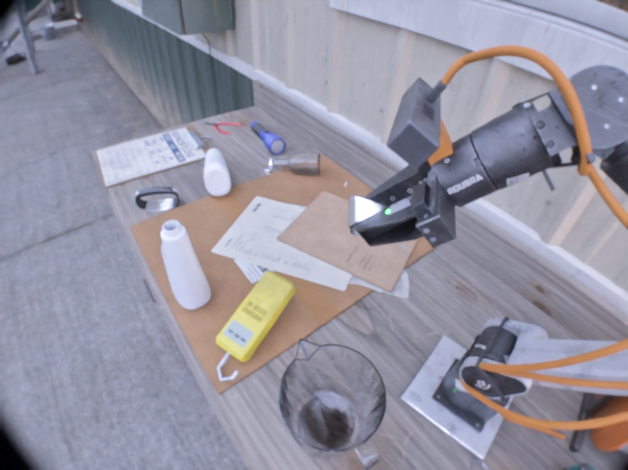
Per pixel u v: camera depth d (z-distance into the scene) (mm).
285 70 1100
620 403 423
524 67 540
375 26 774
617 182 235
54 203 2053
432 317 635
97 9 3675
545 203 629
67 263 1706
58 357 1324
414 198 283
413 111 240
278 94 1129
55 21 6481
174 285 569
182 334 573
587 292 573
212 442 1162
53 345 1361
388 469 442
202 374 525
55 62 4217
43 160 2411
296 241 747
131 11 2412
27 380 1225
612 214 535
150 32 2210
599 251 577
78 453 1062
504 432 483
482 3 551
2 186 2148
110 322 1480
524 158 250
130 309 1542
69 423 1136
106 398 1230
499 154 256
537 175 618
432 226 255
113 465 1057
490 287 698
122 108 3129
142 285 1650
